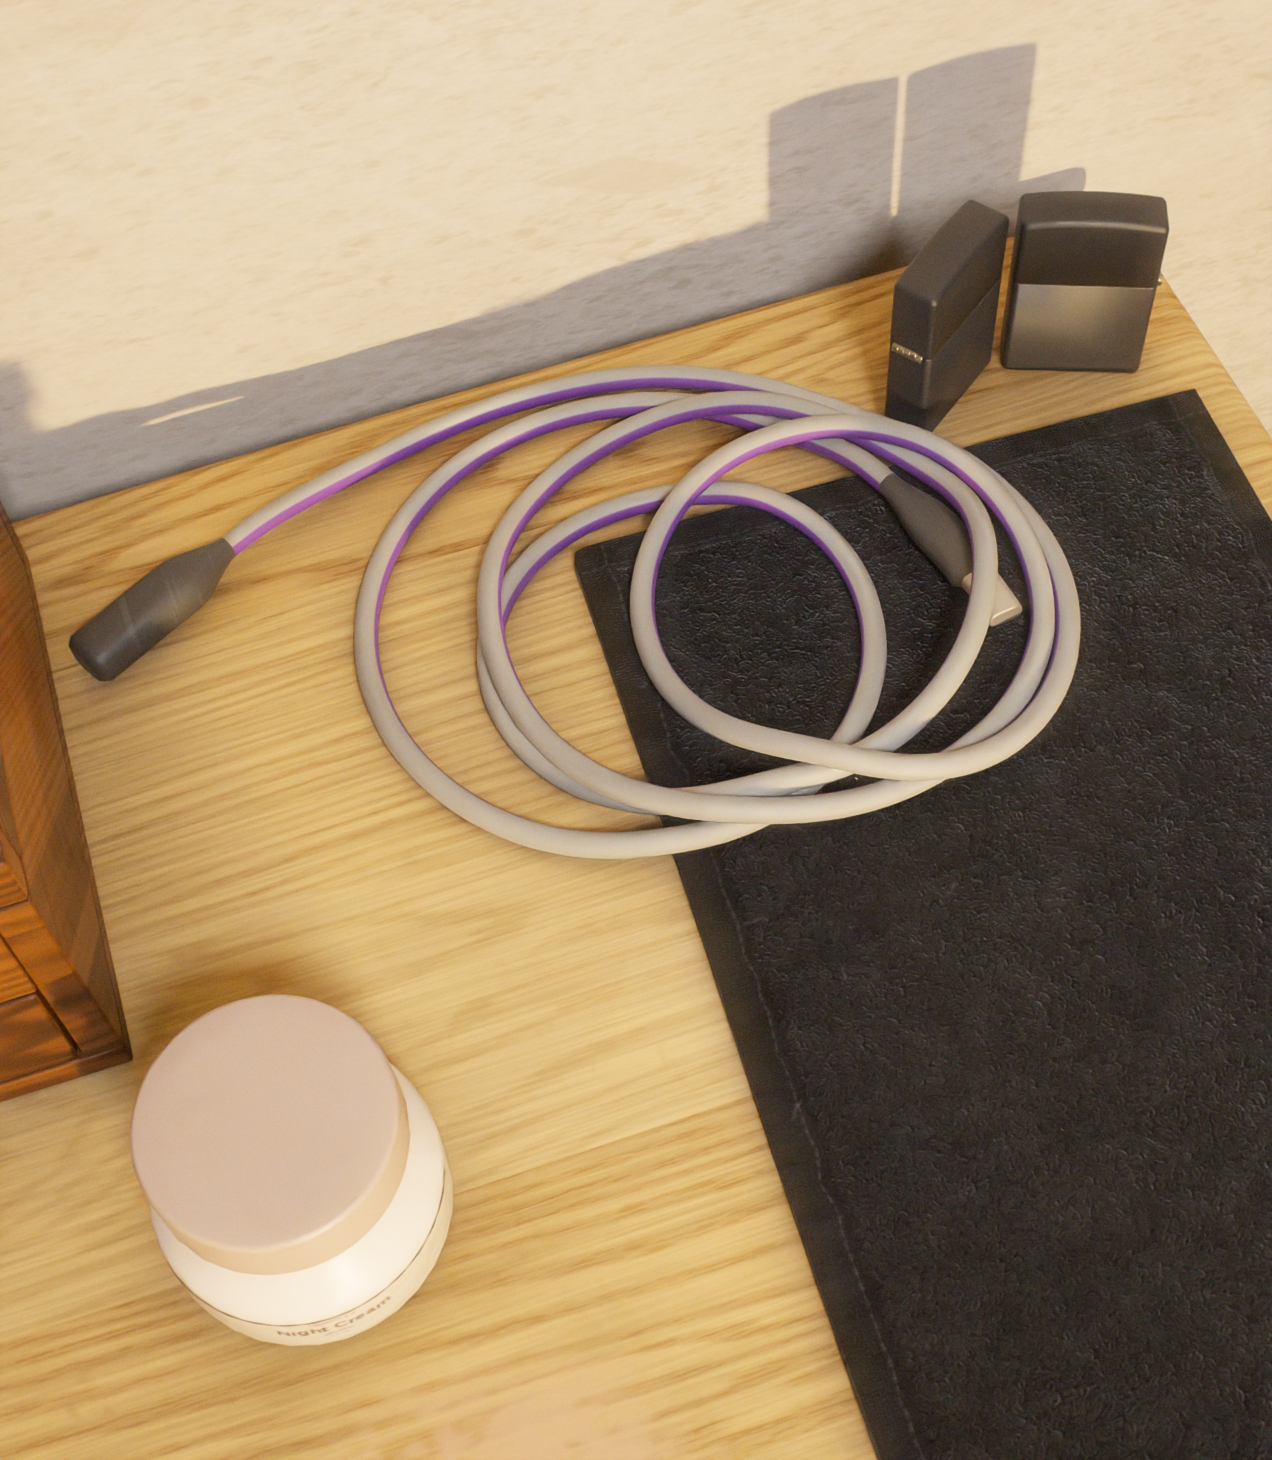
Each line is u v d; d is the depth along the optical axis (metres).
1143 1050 0.441
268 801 0.491
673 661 0.502
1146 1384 0.403
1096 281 0.521
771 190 0.566
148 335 0.534
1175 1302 0.411
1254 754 0.479
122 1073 0.454
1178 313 0.561
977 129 0.572
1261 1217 0.420
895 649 0.500
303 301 0.543
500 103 0.510
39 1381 0.418
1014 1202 0.424
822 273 0.600
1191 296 0.667
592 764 0.476
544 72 0.507
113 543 0.536
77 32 0.453
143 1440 0.410
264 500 0.541
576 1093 0.447
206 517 0.539
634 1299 0.421
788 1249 0.425
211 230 0.513
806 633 0.504
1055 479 0.526
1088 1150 0.430
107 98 0.470
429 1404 0.412
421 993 0.461
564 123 0.522
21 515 0.573
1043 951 0.455
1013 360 0.549
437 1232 0.415
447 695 0.504
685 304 0.592
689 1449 0.404
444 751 0.496
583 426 0.549
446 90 0.501
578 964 0.463
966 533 0.506
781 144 0.553
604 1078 0.448
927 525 0.508
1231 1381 0.402
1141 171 0.609
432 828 0.484
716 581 0.514
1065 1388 0.403
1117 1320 0.410
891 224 0.593
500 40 0.494
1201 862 0.465
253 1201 0.381
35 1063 0.437
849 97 0.547
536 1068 0.450
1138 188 0.615
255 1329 0.406
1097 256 0.514
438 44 0.489
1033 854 0.468
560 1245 0.428
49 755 0.464
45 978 0.410
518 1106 0.446
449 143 0.515
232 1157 0.386
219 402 0.563
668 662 0.494
